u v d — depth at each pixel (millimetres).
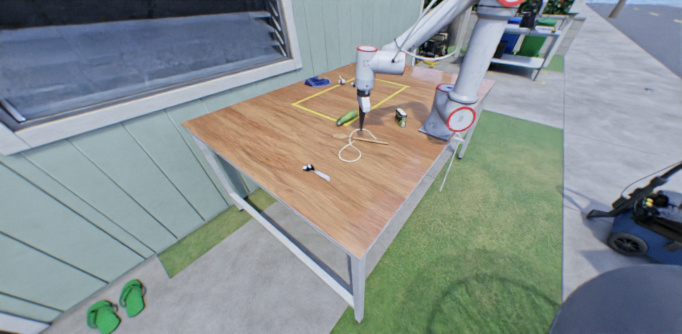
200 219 1560
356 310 992
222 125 1146
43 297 1059
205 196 1521
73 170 972
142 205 1239
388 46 837
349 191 771
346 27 1960
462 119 843
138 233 1279
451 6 731
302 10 1551
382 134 1073
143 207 1250
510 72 4489
